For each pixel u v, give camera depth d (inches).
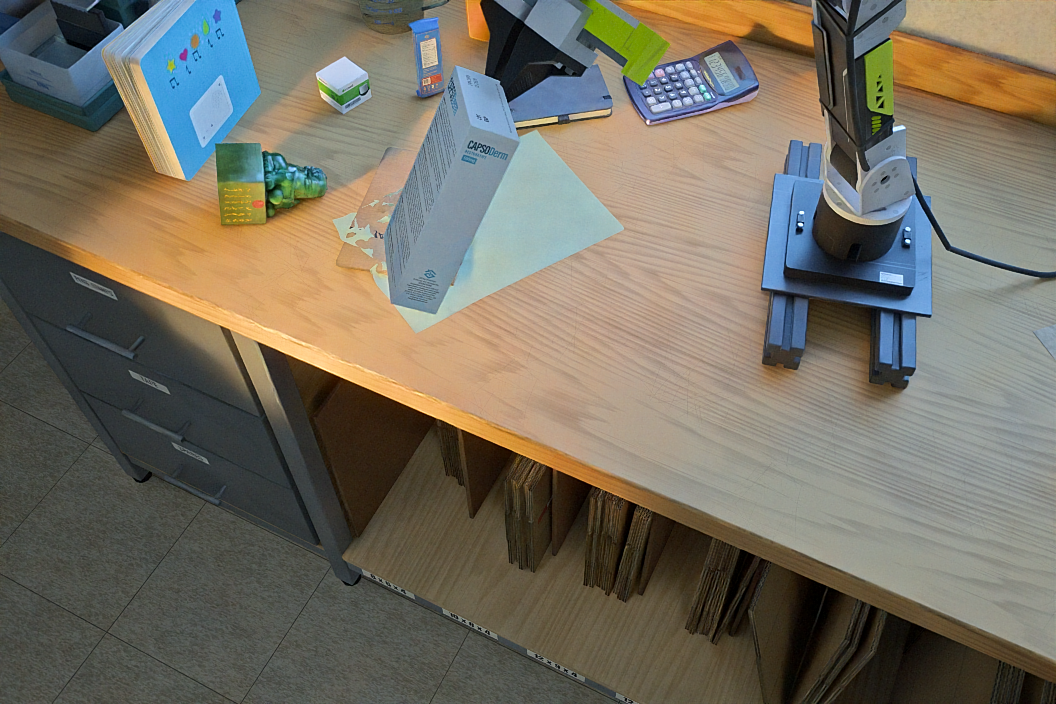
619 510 57.97
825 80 36.95
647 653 66.15
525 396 42.73
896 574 37.93
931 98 53.81
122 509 79.08
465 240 26.92
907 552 38.45
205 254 47.53
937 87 53.61
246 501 70.27
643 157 51.25
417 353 44.08
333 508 65.86
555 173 50.57
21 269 56.25
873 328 44.04
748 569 57.09
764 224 48.49
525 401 42.58
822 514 39.41
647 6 58.13
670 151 51.50
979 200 49.36
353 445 64.19
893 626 67.14
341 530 68.51
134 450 73.48
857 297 43.46
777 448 41.17
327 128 52.65
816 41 35.59
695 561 69.95
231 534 77.77
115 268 47.44
